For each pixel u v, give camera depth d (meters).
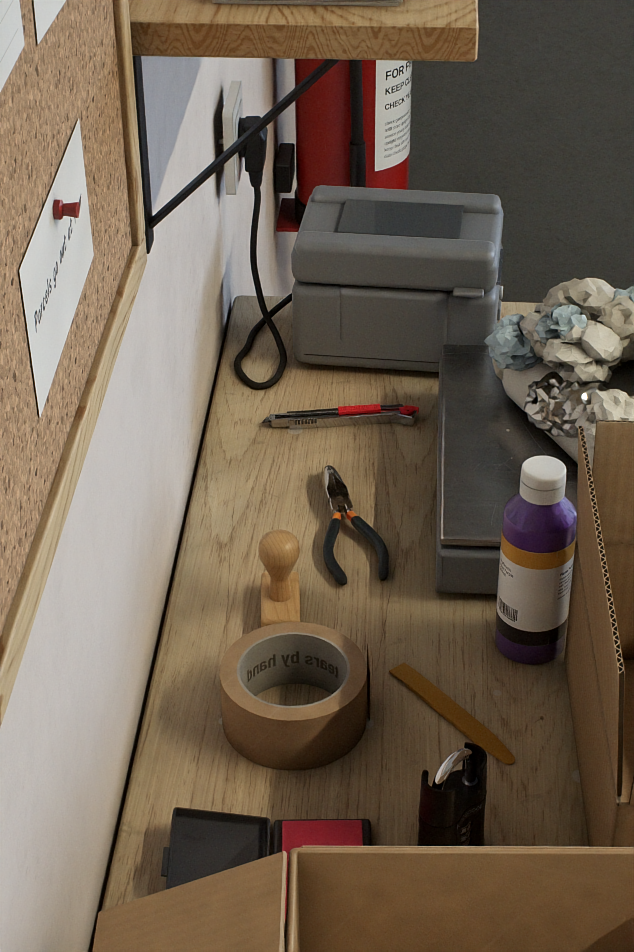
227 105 1.556
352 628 1.305
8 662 0.723
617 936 0.916
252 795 1.161
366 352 1.592
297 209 2.201
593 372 1.340
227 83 1.649
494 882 0.893
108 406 1.072
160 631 1.322
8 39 0.707
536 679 1.256
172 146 1.306
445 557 1.307
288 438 1.521
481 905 0.903
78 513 0.987
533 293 3.261
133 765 1.187
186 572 1.363
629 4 2.927
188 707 1.234
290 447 1.509
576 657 1.195
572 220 3.168
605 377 1.349
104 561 1.074
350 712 1.174
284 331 1.677
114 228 0.966
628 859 0.882
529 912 0.906
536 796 1.159
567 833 1.131
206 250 1.530
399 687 1.250
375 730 1.213
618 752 0.978
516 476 1.366
